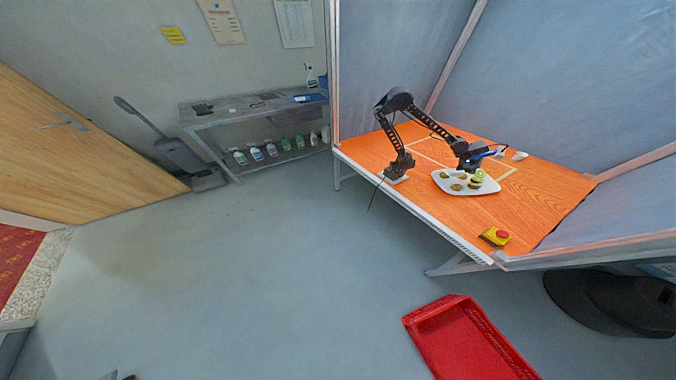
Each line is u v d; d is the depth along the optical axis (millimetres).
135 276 1240
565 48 830
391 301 1115
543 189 921
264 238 1443
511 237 674
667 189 532
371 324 1033
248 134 2032
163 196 1733
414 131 1399
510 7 893
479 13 975
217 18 1217
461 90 1258
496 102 1141
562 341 971
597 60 783
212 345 974
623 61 740
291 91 1747
